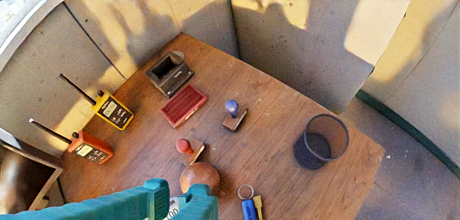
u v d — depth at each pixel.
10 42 0.183
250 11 0.685
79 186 0.380
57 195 0.356
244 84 0.461
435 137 0.737
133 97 0.500
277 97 0.429
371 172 0.303
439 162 0.752
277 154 0.363
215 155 0.382
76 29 0.333
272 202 0.317
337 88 0.665
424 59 0.578
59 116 0.394
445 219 0.517
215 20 0.720
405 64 0.700
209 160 0.379
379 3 0.317
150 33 0.527
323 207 0.293
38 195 0.260
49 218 0.061
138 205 0.152
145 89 0.507
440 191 0.647
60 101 0.381
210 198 0.177
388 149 0.935
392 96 0.906
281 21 0.620
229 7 0.736
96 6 0.344
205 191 0.184
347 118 1.104
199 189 0.185
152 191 0.171
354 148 0.337
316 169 0.327
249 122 0.408
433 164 0.767
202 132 0.413
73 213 0.080
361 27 0.411
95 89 0.467
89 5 0.328
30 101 0.297
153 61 0.562
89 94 0.456
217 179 0.314
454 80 0.460
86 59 0.398
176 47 0.577
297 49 0.674
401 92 0.828
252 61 0.964
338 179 0.314
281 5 0.562
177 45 0.581
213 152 0.386
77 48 0.361
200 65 0.517
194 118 0.434
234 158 0.373
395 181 0.820
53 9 0.255
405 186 0.780
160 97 0.482
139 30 0.490
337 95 0.693
